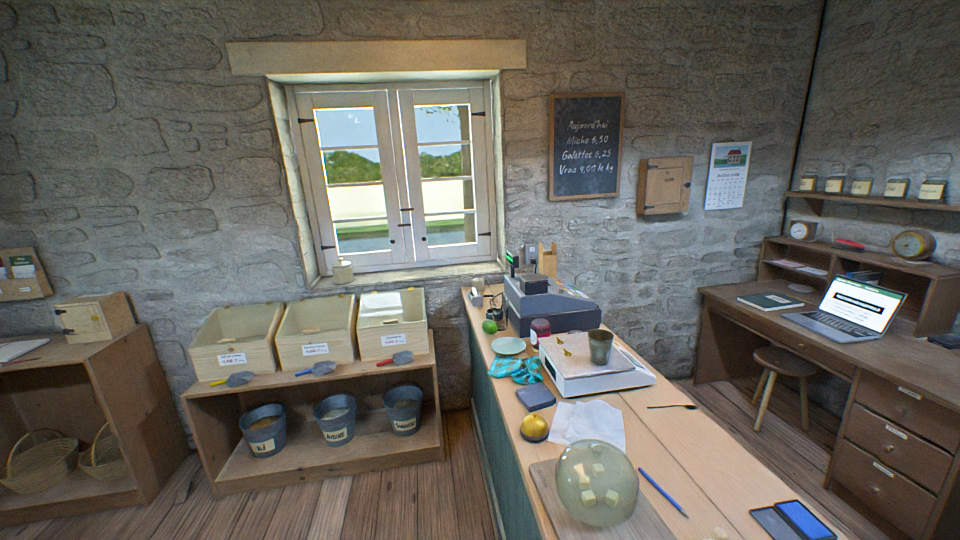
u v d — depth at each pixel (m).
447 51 1.981
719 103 2.309
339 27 1.885
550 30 2.037
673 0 2.097
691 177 2.307
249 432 2.053
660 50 2.167
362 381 2.433
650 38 2.134
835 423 2.338
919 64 1.851
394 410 2.167
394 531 1.805
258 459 2.135
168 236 2.024
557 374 1.264
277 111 2.006
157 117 1.871
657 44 2.153
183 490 2.078
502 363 1.458
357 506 1.948
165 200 1.969
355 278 2.405
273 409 2.270
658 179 2.282
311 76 1.977
